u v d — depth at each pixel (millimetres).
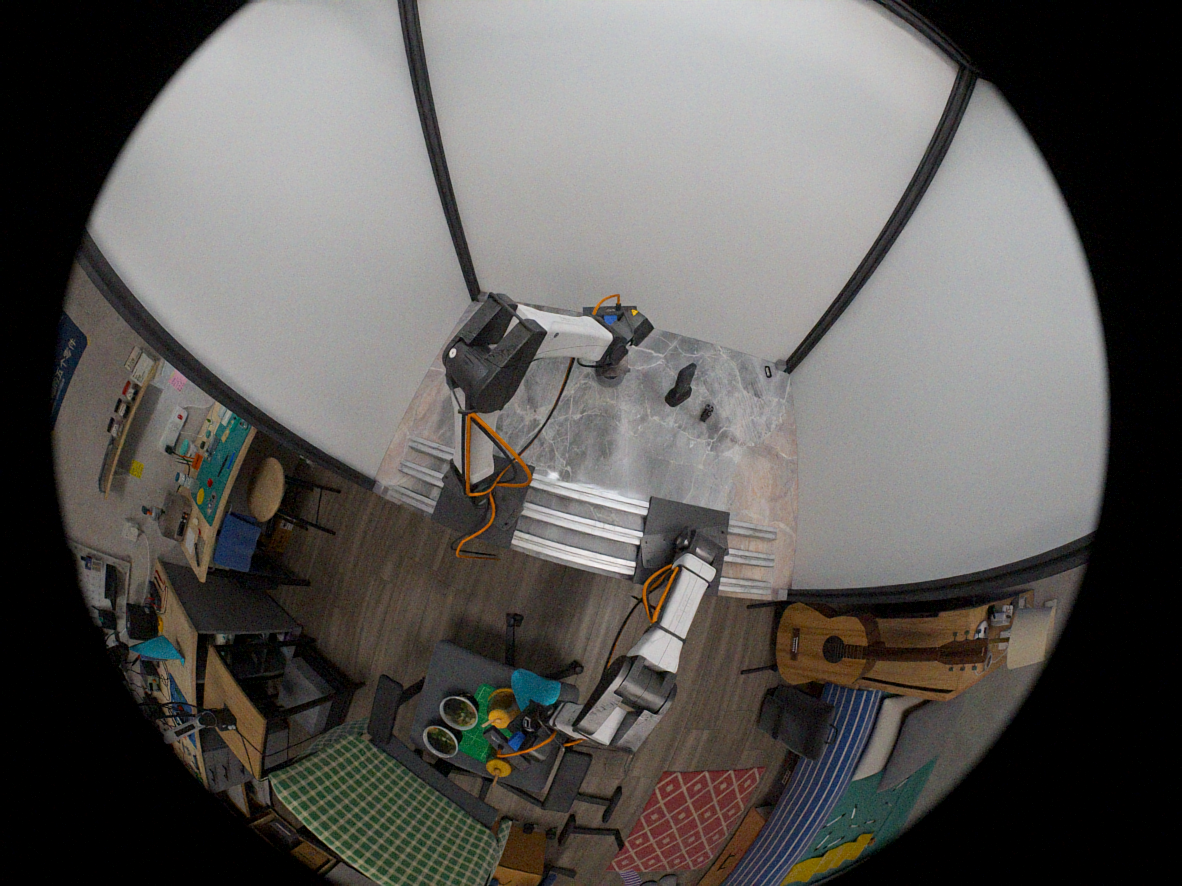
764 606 1142
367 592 1153
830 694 704
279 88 128
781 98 283
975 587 125
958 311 236
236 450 703
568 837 514
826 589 432
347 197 383
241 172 165
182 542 489
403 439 752
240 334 275
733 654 1059
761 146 386
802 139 335
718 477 718
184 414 626
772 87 272
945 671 268
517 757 373
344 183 360
